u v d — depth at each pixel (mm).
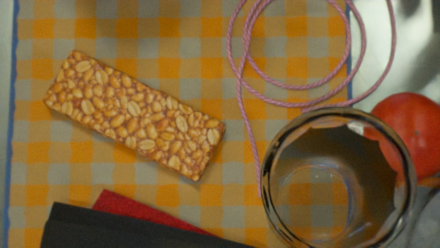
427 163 499
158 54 559
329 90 553
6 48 562
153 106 537
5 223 539
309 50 558
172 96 553
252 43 560
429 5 565
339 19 563
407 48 560
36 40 562
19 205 541
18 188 543
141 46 560
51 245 514
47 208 540
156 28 562
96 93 539
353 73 553
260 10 561
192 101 553
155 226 517
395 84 555
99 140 548
